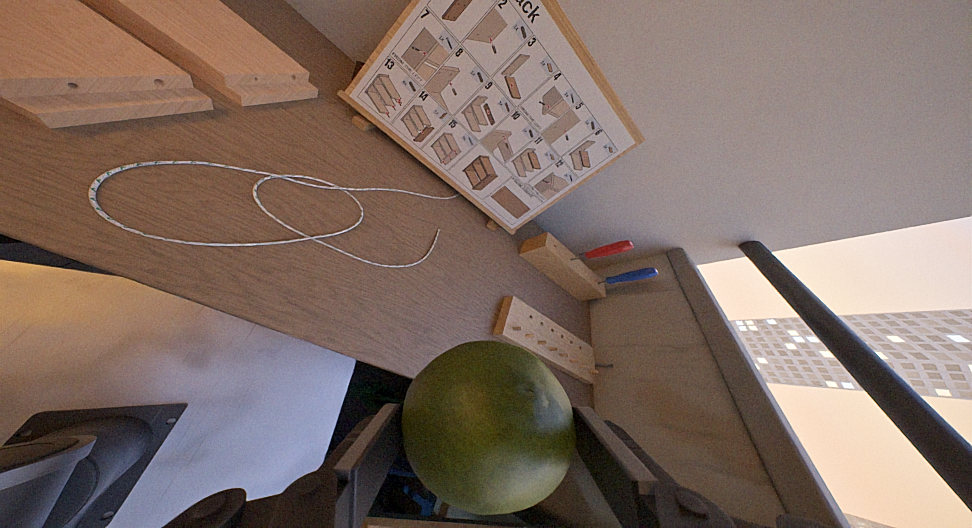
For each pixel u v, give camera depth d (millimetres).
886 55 290
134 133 205
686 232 575
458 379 79
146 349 204
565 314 551
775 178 430
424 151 412
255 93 277
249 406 227
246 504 54
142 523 170
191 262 193
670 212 543
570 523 379
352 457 64
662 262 633
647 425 406
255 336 251
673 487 52
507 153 419
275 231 242
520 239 570
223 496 51
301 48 379
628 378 480
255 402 230
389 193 364
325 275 254
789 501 269
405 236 348
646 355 489
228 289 200
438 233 395
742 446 325
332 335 234
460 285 376
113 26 203
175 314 222
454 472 65
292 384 253
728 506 298
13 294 177
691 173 462
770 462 295
